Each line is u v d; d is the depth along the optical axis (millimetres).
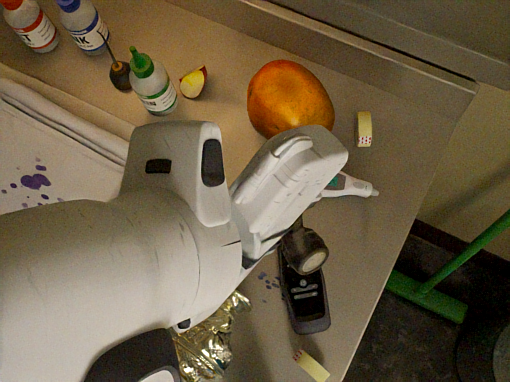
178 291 324
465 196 1268
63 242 266
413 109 924
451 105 877
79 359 268
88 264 269
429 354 1647
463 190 1242
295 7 514
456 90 831
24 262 249
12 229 260
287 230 497
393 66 853
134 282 288
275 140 386
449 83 825
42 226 268
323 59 938
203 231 343
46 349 251
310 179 399
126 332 291
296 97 825
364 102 935
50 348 253
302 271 545
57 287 254
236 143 936
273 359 840
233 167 925
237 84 964
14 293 240
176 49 993
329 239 880
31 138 916
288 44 948
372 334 1676
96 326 271
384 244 870
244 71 969
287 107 825
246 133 939
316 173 397
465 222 1426
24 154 910
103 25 963
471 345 1497
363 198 892
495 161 1043
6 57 1019
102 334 276
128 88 977
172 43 996
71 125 918
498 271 1665
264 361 840
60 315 254
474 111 917
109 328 279
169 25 1007
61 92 977
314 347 839
